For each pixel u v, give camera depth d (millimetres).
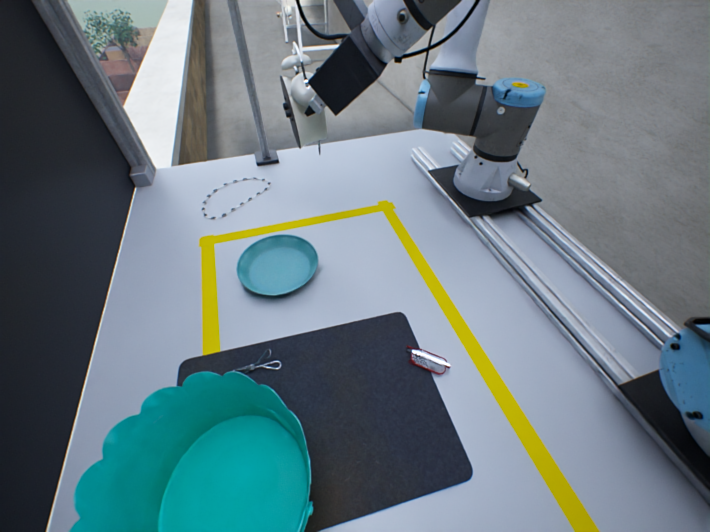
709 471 332
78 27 566
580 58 1409
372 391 420
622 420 399
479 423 396
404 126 2777
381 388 422
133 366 446
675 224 1213
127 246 610
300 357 452
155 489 331
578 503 342
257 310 511
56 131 496
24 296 366
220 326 490
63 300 426
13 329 342
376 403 409
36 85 474
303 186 749
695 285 1197
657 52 1147
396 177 775
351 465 363
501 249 570
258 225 653
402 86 3036
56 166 476
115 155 679
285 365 444
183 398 325
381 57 363
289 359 450
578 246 571
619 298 503
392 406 407
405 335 476
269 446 372
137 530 296
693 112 1091
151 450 322
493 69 1904
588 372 441
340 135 2660
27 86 454
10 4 459
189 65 2611
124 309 512
